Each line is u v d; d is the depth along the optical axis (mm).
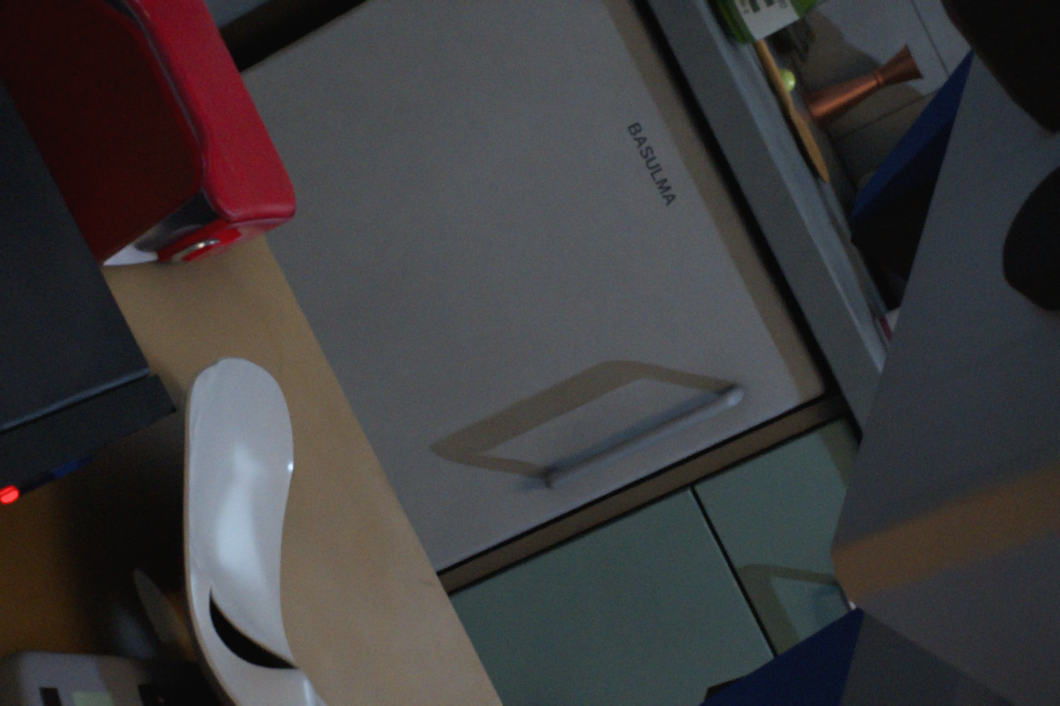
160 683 511
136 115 562
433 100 1595
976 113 79
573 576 1636
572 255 1589
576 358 1603
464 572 1681
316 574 670
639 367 1591
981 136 77
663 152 1556
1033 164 72
